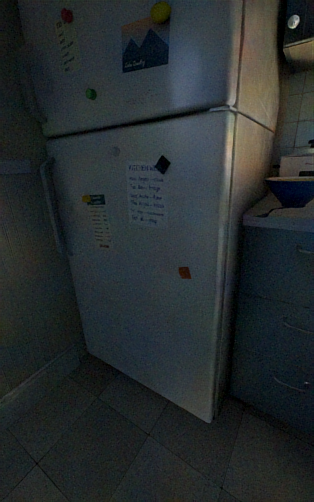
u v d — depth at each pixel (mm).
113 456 866
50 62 713
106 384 1153
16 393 990
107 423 978
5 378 952
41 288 1022
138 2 514
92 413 1020
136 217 725
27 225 924
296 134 1029
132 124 701
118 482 795
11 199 858
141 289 825
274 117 931
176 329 793
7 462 862
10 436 948
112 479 803
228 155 527
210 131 519
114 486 785
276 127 1063
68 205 901
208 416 853
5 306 903
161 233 692
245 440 897
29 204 917
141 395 1089
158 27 507
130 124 670
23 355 1002
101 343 1116
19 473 828
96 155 734
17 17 777
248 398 916
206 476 800
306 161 826
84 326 1155
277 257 677
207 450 871
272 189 701
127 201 725
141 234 738
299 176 838
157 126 586
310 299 664
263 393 867
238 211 687
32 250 958
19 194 879
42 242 990
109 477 809
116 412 1019
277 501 728
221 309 710
